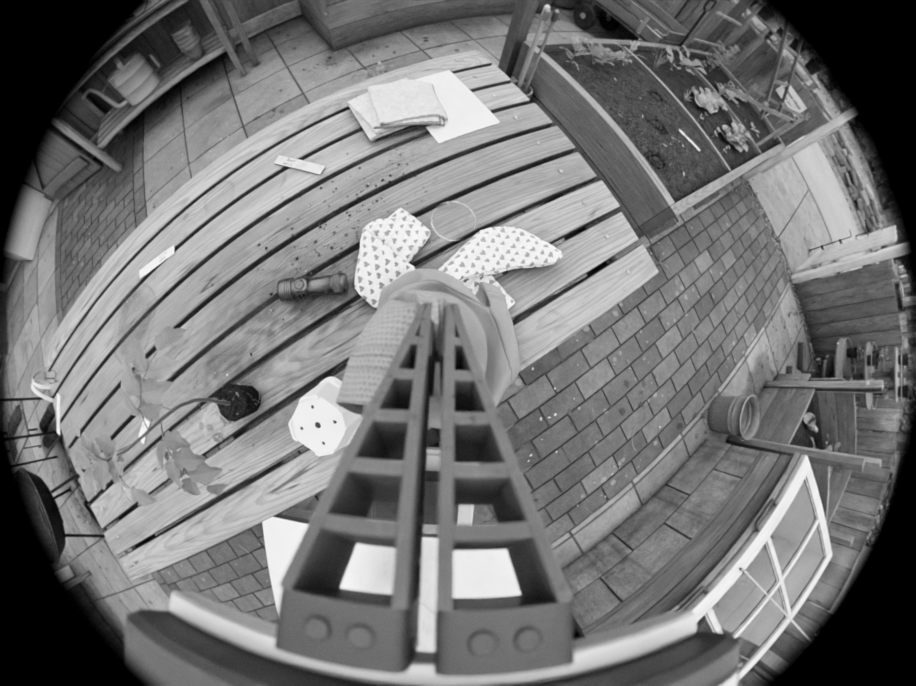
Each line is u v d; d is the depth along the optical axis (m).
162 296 0.351
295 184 0.389
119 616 0.736
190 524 0.324
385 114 0.386
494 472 0.056
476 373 0.074
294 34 1.259
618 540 1.130
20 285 0.802
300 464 0.360
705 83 0.962
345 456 0.056
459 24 1.389
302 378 0.371
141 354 0.162
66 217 0.943
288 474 0.357
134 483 0.312
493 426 0.063
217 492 0.214
